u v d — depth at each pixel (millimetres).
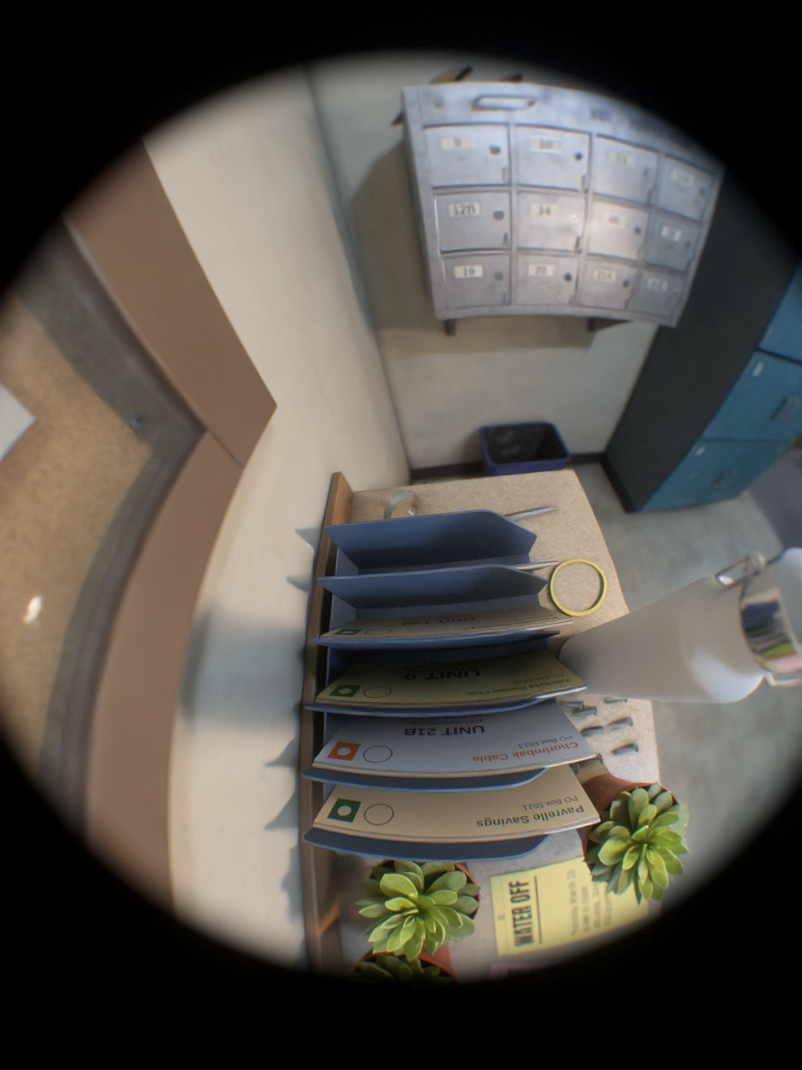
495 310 522
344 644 221
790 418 498
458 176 279
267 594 229
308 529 327
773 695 526
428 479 1583
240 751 143
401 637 227
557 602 310
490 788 131
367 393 699
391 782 149
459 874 110
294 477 304
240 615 188
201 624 147
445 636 220
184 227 104
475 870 151
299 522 307
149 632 62
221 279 160
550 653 281
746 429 602
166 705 60
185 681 121
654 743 189
